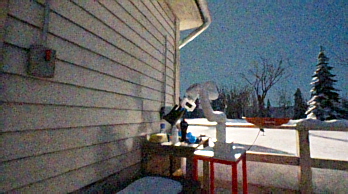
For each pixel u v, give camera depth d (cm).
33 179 62.0
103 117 94.9
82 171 82.1
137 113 127.0
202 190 165.8
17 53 58.9
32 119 62.3
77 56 80.3
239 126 165.0
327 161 141.4
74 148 78.8
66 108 75.3
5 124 55.0
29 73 60.4
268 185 168.0
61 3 73.7
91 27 88.3
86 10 85.7
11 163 56.9
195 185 94.8
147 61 141.9
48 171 67.0
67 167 74.4
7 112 55.9
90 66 87.0
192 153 116.1
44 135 66.5
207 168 167.6
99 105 92.1
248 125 162.1
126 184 95.2
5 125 55.0
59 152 72.1
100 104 92.8
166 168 173.4
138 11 132.1
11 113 56.8
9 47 57.1
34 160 63.1
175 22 206.2
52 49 65.7
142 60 134.3
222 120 113.9
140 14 134.3
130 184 90.0
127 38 116.7
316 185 156.6
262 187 157.3
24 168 59.9
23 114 59.9
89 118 86.0
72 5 79.0
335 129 137.5
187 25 225.5
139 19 131.6
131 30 122.6
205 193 166.1
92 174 87.1
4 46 55.8
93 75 89.3
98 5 93.7
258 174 176.6
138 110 129.2
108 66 99.5
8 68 56.0
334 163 139.6
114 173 103.3
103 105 94.8
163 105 170.8
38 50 61.0
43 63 62.5
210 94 119.6
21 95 59.3
